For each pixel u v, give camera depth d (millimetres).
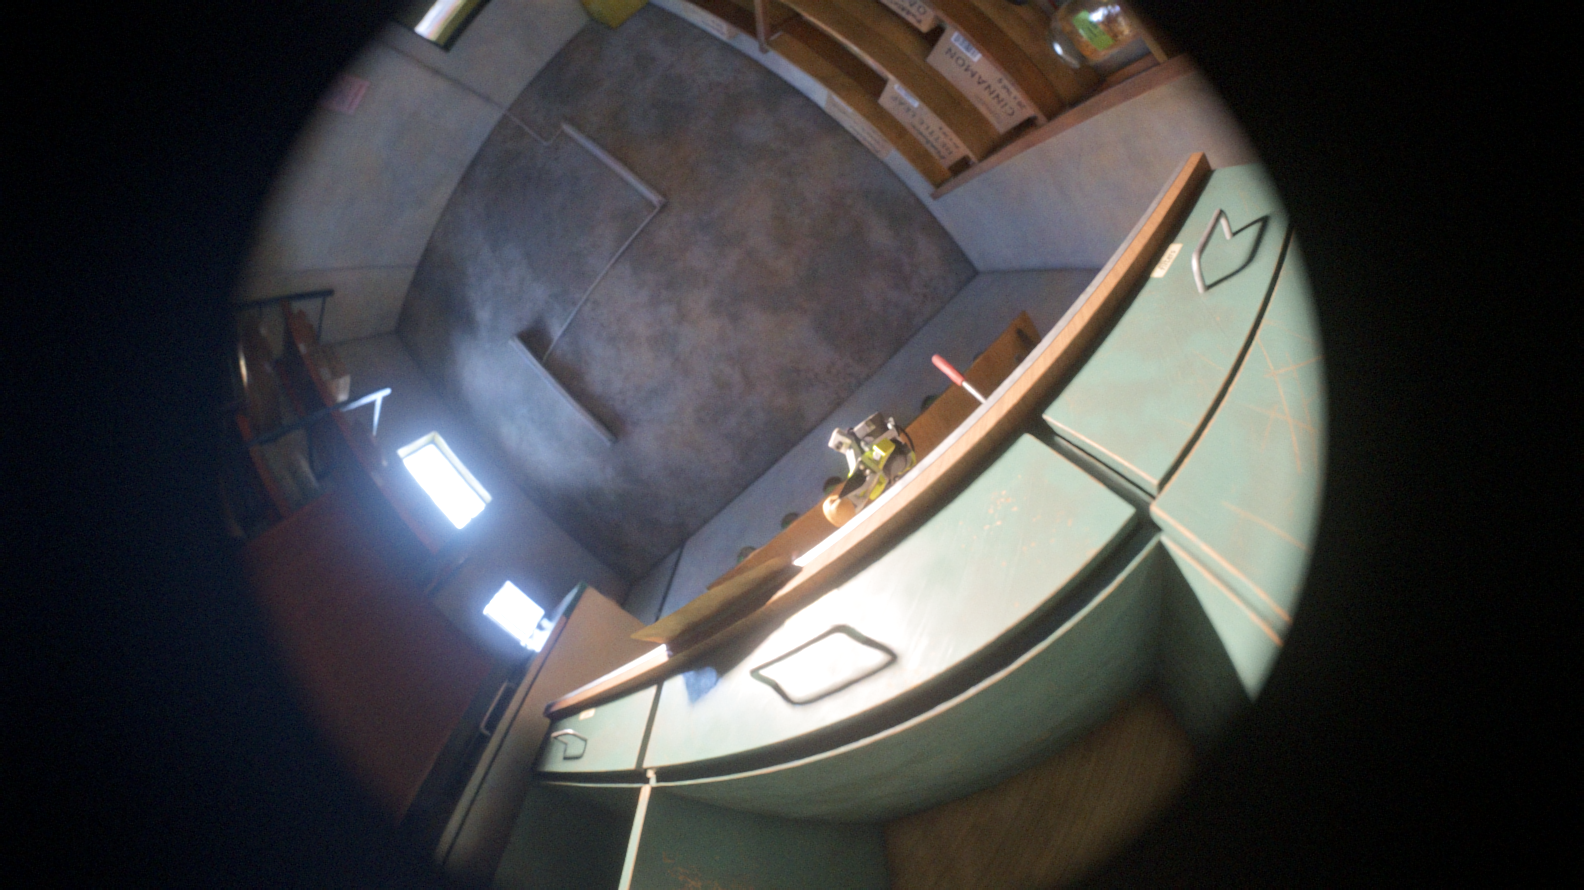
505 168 1924
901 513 338
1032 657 158
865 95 1086
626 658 1150
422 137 1224
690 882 173
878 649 248
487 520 2360
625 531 2996
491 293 2295
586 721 472
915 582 276
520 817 318
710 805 291
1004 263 1806
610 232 2176
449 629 687
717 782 240
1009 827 239
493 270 2229
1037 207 1157
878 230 2154
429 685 510
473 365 2504
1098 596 147
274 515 677
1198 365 140
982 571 229
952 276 2231
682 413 2617
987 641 181
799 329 2403
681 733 309
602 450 2735
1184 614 119
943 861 249
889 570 313
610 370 2517
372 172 1038
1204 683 97
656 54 1650
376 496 1306
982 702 176
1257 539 59
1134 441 174
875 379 2392
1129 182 605
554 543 2828
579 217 2125
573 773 358
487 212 2049
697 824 255
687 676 404
